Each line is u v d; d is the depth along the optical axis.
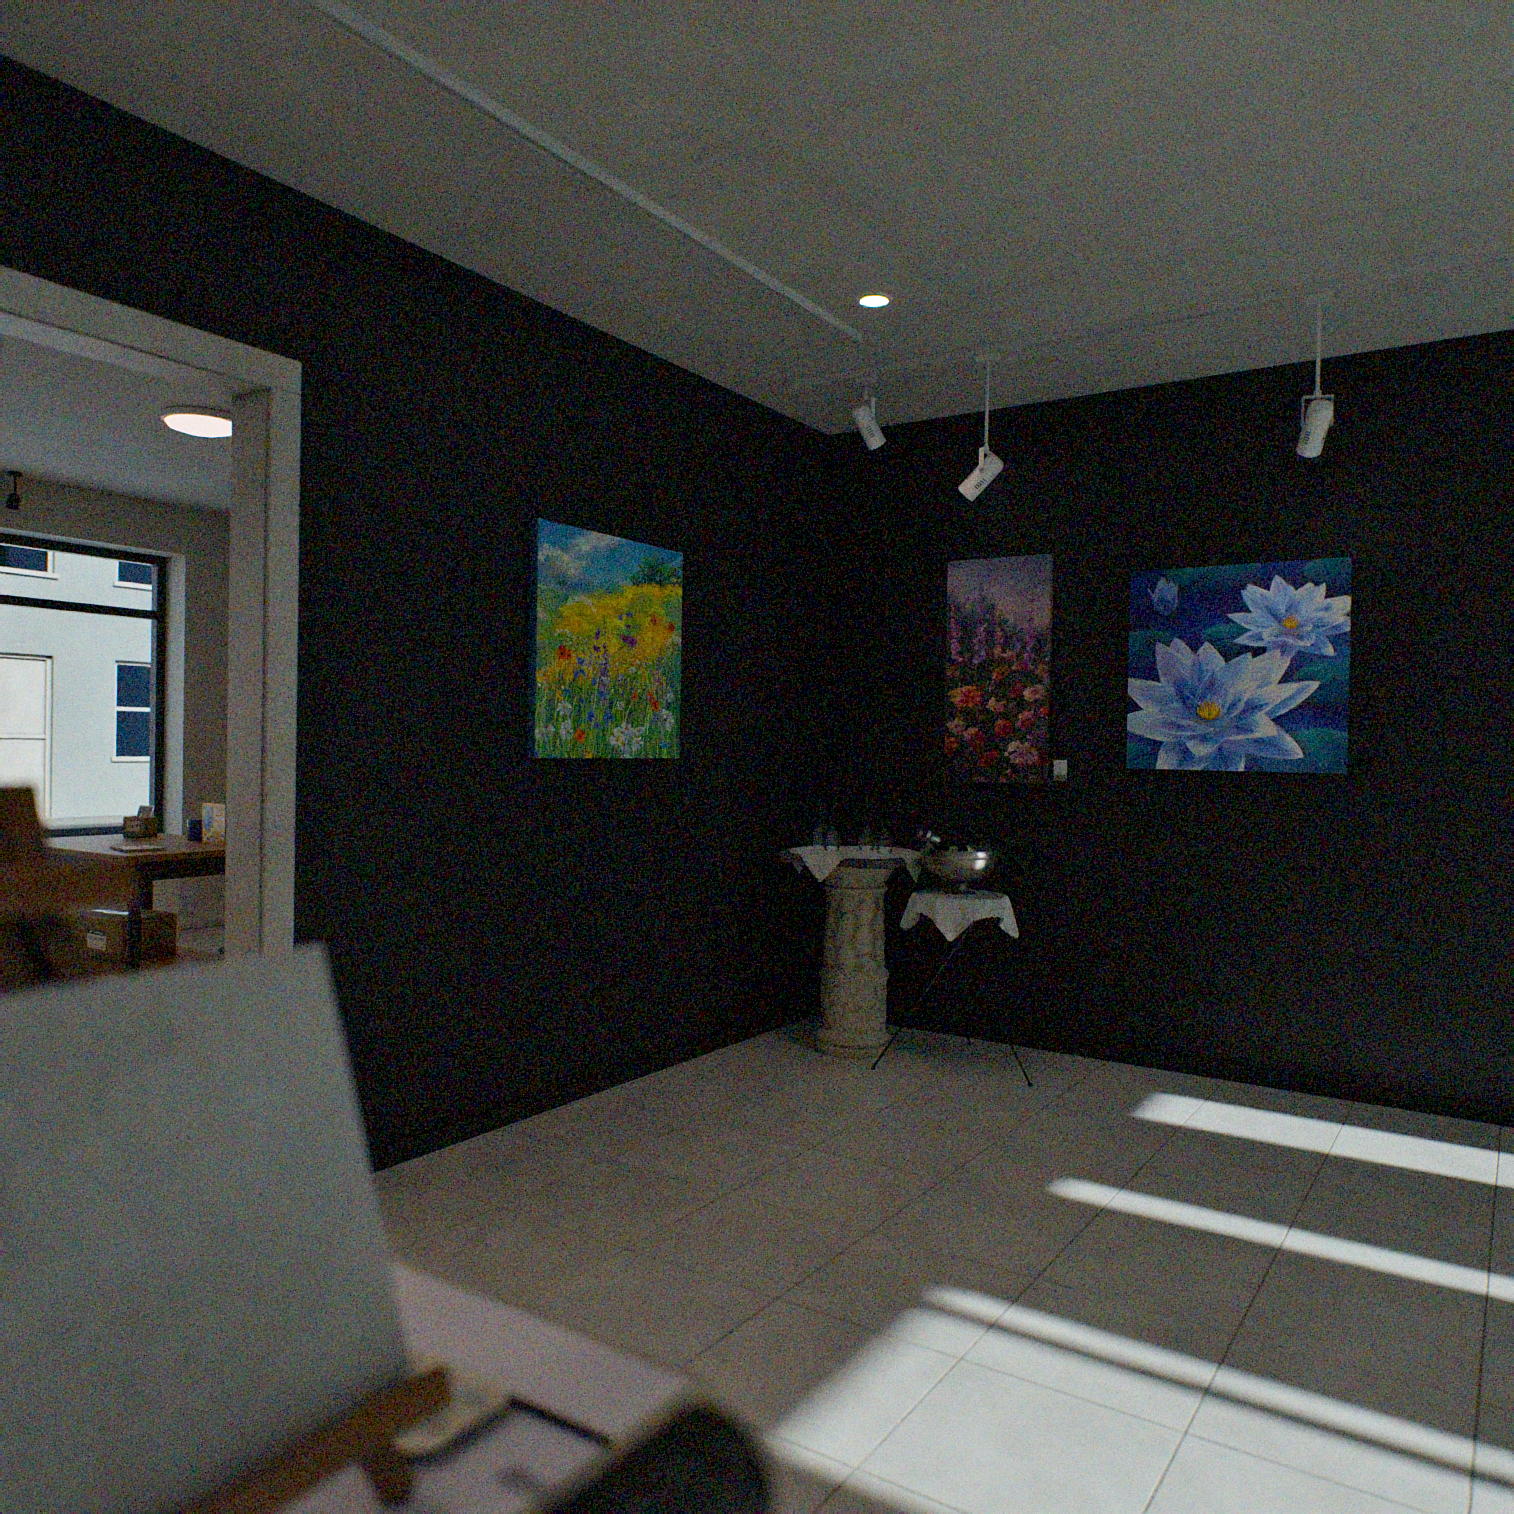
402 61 2.462
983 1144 3.674
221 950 6.677
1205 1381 2.310
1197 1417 2.185
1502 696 3.958
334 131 2.789
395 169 2.970
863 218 3.201
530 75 2.540
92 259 2.657
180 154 2.824
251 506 3.057
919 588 5.169
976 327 4.014
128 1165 0.674
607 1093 4.142
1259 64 2.455
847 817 5.368
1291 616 4.288
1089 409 4.748
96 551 7.178
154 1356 0.652
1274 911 4.354
